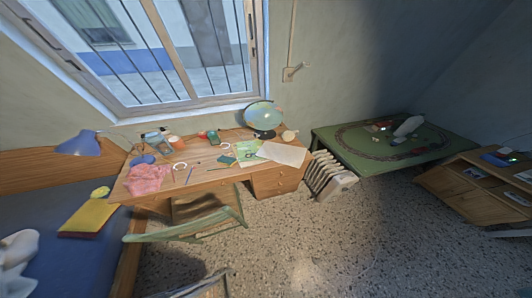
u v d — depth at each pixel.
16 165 0.953
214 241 1.195
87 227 0.882
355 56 1.028
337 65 1.048
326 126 1.566
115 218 0.953
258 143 1.052
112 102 0.940
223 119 1.170
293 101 1.209
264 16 0.766
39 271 0.749
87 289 0.702
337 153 1.278
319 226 1.267
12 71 0.651
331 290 0.972
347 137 1.420
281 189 1.352
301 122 1.451
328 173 1.099
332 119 1.544
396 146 1.314
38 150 0.904
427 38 1.062
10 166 0.948
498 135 1.228
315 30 0.833
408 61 1.186
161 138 0.892
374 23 0.885
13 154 0.883
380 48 1.029
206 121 1.143
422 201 1.420
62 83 0.730
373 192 1.500
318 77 1.087
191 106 1.097
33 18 0.606
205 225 0.769
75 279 0.724
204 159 0.976
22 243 0.787
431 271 1.036
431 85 1.511
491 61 1.150
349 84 1.219
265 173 0.987
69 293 0.687
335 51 0.962
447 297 0.940
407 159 1.195
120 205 0.999
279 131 1.198
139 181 0.807
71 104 0.813
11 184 1.063
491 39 1.121
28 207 1.007
